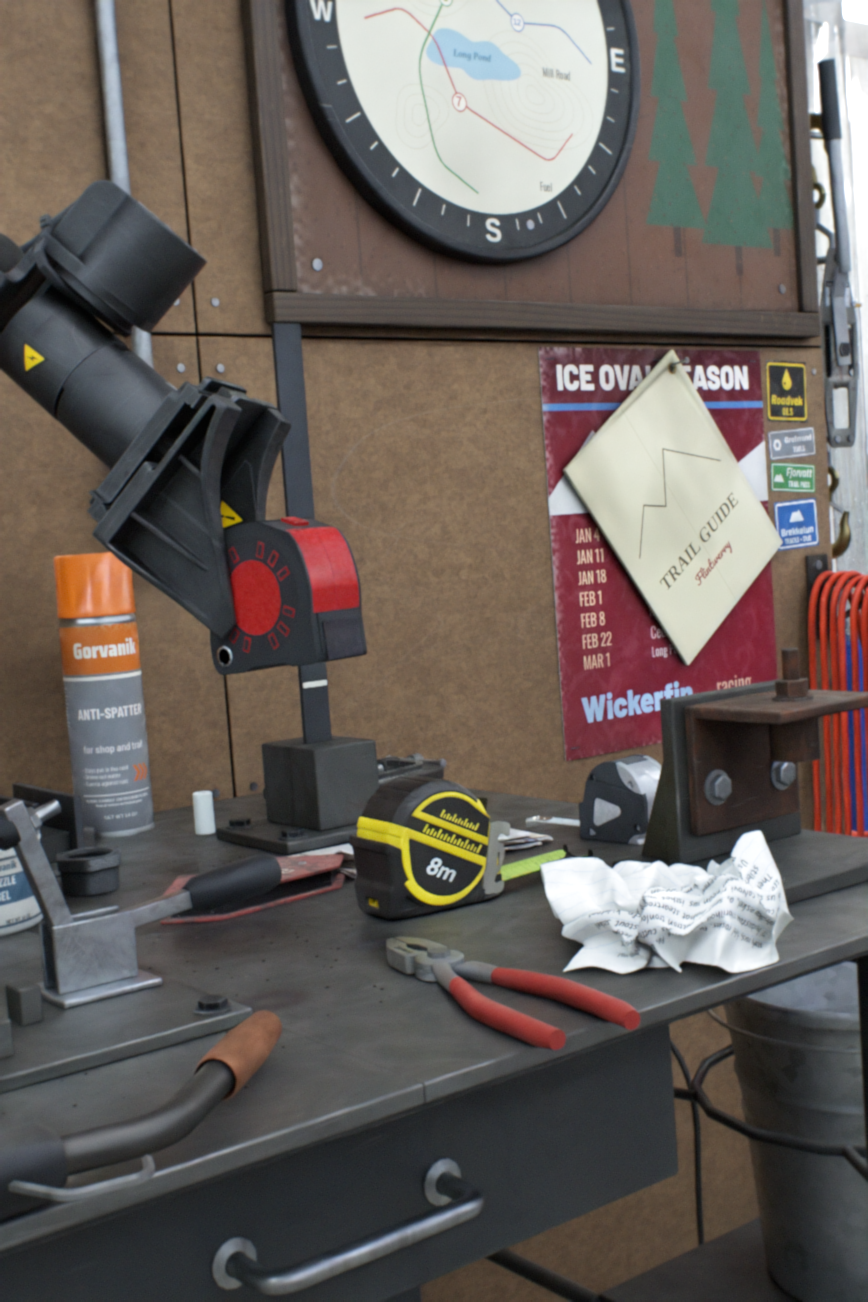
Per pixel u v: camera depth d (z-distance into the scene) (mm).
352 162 1588
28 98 1412
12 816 816
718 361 1959
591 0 1787
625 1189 876
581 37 1779
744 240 1974
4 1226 578
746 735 1051
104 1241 684
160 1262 701
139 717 1354
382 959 900
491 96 1702
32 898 1035
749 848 869
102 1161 600
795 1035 1243
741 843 873
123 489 863
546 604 1797
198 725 1528
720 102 1943
